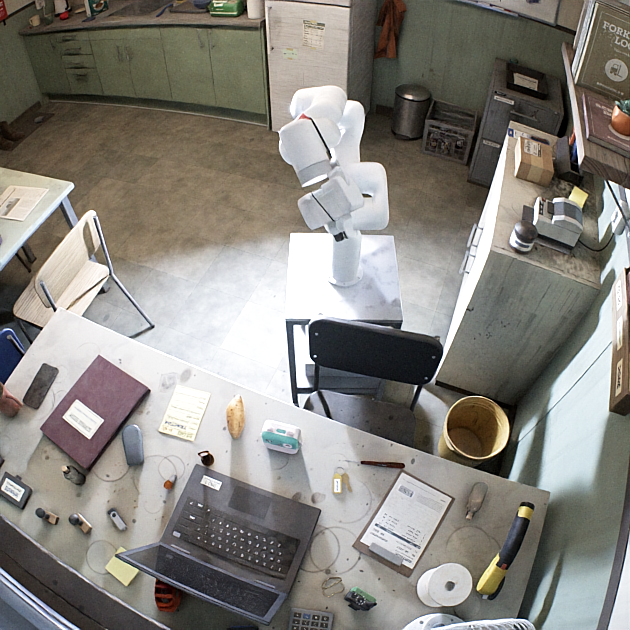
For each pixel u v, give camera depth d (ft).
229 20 8.508
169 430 4.033
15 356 4.696
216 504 3.603
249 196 9.430
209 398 4.226
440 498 3.650
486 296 5.092
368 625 3.069
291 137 2.997
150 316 7.737
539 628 2.685
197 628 3.042
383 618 3.098
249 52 9.188
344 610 3.149
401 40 9.430
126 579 3.217
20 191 6.121
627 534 2.181
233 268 8.314
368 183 4.313
